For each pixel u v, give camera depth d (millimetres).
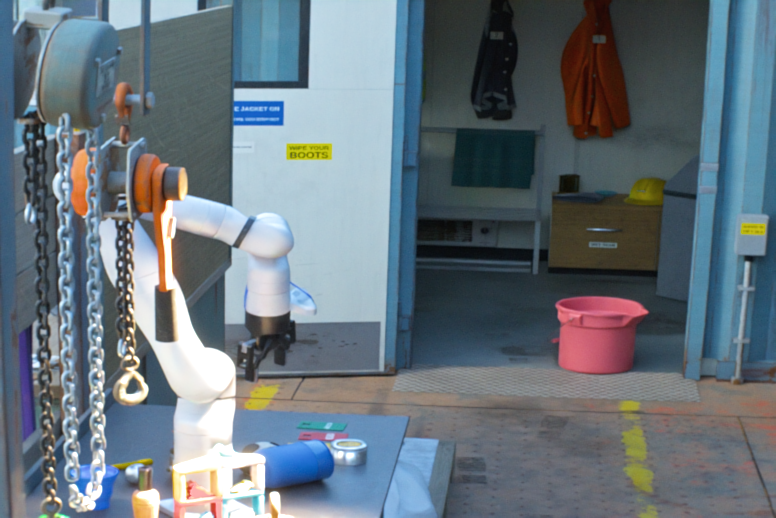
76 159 2368
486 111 8663
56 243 3524
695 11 8513
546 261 8885
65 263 2007
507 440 5729
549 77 8658
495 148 8557
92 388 2181
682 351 6987
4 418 1805
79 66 1929
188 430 2818
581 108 8518
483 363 6731
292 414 3518
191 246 4656
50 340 4134
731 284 6459
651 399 6267
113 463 3157
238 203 6246
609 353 6559
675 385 6450
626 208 8374
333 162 6265
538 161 8773
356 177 6295
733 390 6417
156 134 4143
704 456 5578
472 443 5687
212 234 2827
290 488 3042
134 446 3267
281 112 6184
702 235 6398
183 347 2769
